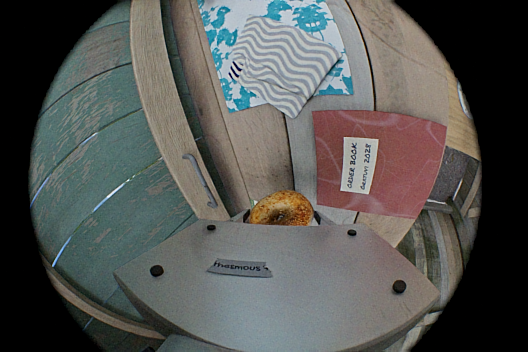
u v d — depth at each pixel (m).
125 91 0.140
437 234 0.265
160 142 0.225
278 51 0.129
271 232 0.078
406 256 0.371
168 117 0.227
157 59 0.155
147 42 0.112
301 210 0.169
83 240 0.090
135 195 0.207
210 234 0.074
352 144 0.150
